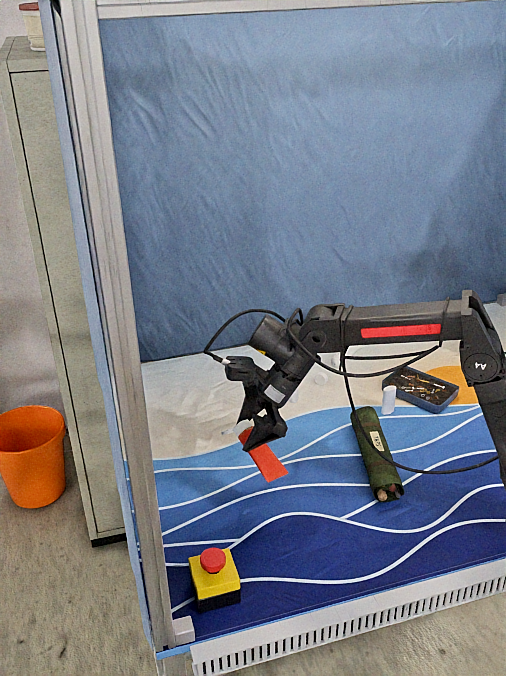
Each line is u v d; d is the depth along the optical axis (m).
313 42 1.433
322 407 1.506
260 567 1.120
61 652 1.816
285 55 1.428
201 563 1.034
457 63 1.552
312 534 1.181
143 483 0.837
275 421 1.104
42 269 1.647
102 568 2.061
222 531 1.192
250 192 1.558
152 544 0.891
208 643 1.003
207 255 1.599
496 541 1.157
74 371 1.806
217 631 1.017
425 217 1.730
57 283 1.674
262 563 1.128
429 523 1.197
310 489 1.279
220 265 1.623
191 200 1.522
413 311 1.028
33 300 2.375
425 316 1.011
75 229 1.408
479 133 1.652
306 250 1.667
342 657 1.784
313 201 1.610
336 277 1.737
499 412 1.053
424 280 1.825
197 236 1.568
